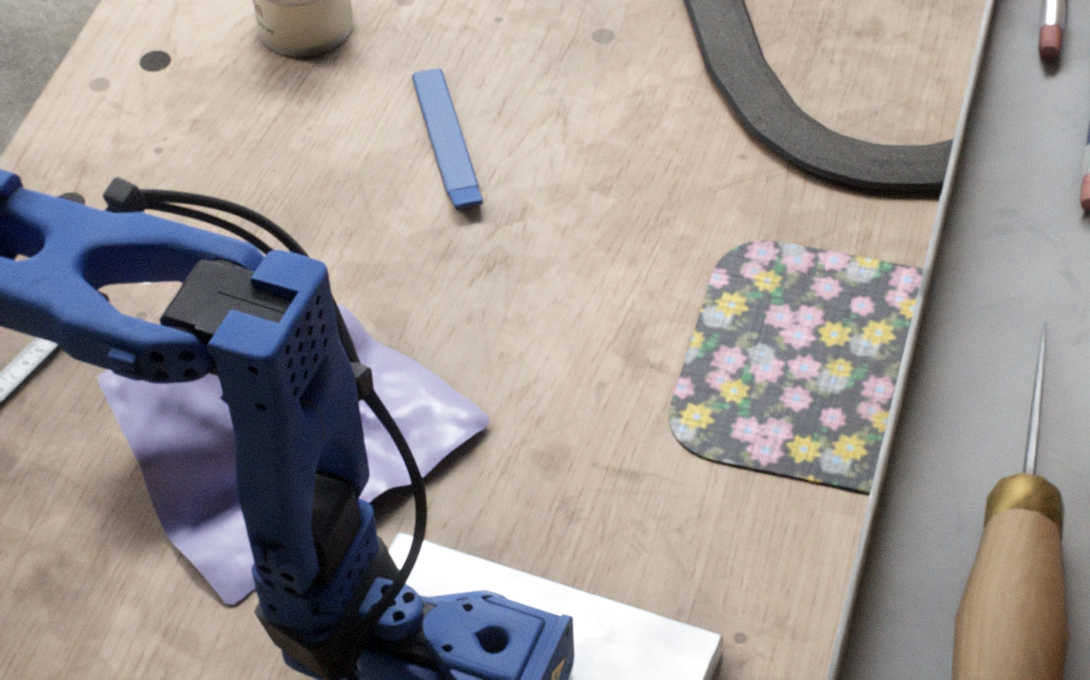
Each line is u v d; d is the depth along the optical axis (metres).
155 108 1.191
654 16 1.229
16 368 1.063
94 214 0.776
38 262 0.761
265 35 1.213
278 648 0.953
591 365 1.057
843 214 1.119
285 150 1.165
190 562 0.986
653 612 0.959
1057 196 0.613
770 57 1.202
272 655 0.951
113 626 0.963
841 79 1.188
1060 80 0.646
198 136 1.175
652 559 0.978
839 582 0.967
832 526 0.987
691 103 1.179
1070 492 0.544
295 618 0.846
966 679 0.482
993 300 0.588
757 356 1.054
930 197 1.126
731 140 1.159
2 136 2.490
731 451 1.016
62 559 0.989
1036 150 0.626
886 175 1.124
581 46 1.214
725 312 1.074
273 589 0.836
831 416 1.028
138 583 0.979
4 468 1.026
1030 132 0.631
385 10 1.240
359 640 0.849
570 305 1.083
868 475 1.004
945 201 0.594
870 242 1.106
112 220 0.773
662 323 1.073
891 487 0.547
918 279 1.085
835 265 1.093
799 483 1.004
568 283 1.093
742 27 1.205
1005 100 0.641
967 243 0.602
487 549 0.985
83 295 0.749
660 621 0.939
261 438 0.756
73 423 1.043
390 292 1.093
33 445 1.034
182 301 0.745
